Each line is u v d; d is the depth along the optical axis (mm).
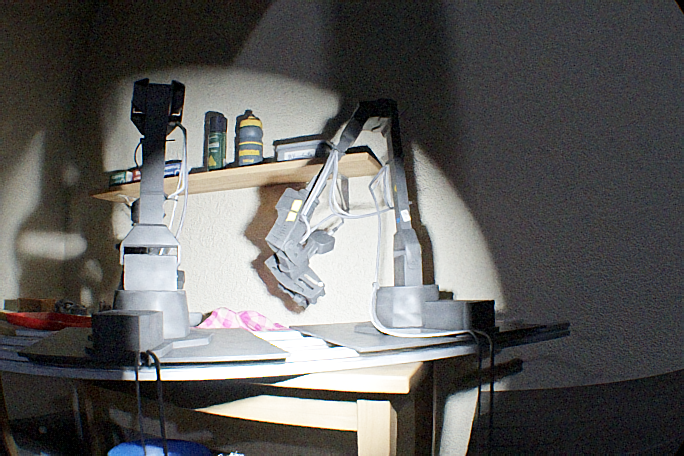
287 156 1255
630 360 1016
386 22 1346
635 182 1060
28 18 1445
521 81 1193
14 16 1352
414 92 1295
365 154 1135
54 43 1634
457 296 1200
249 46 1506
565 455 612
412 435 1197
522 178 1172
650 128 1051
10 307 1421
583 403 877
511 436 753
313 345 808
